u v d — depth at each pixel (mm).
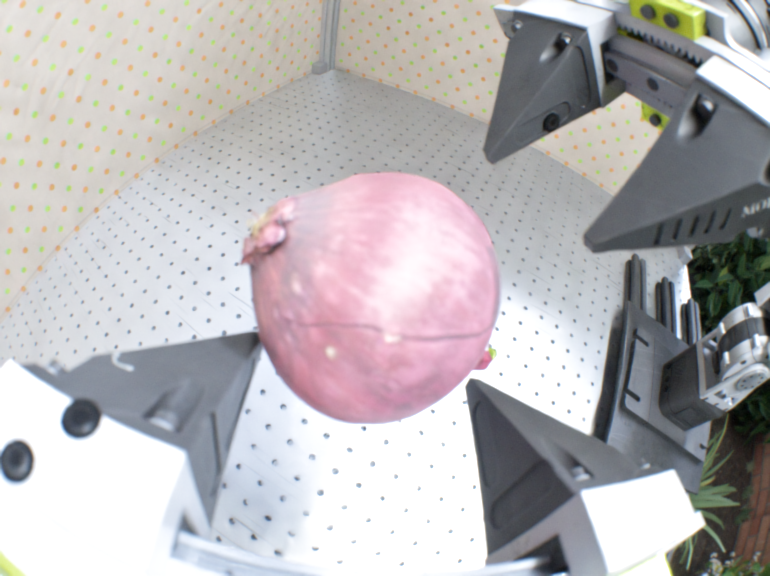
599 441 75
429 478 288
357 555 238
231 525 237
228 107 568
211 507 57
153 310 344
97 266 363
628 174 549
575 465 64
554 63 90
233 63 507
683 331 419
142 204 432
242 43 492
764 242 752
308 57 676
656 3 52
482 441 94
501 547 63
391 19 581
